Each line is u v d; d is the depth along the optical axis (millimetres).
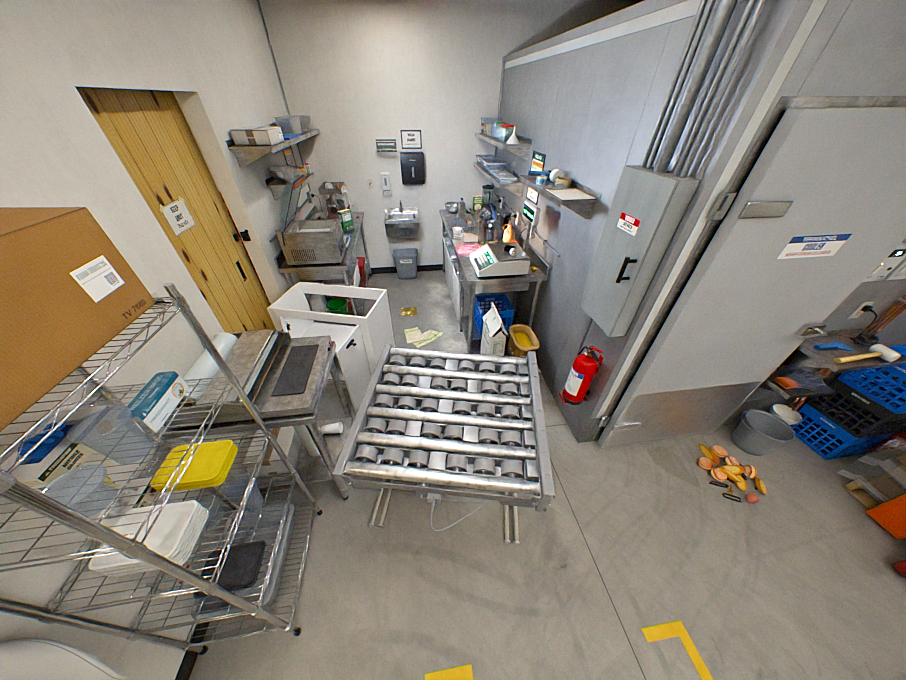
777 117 1071
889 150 1132
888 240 1405
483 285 2623
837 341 1859
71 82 1111
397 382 1792
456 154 3758
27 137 966
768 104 1044
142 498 1092
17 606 823
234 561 1286
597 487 2079
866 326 1926
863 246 1406
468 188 4025
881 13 935
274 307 2345
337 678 1387
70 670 852
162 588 1290
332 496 2013
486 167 3459
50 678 818
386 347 1979
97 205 1158
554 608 1583
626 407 1988
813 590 1661
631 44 1498
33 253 608
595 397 2055
